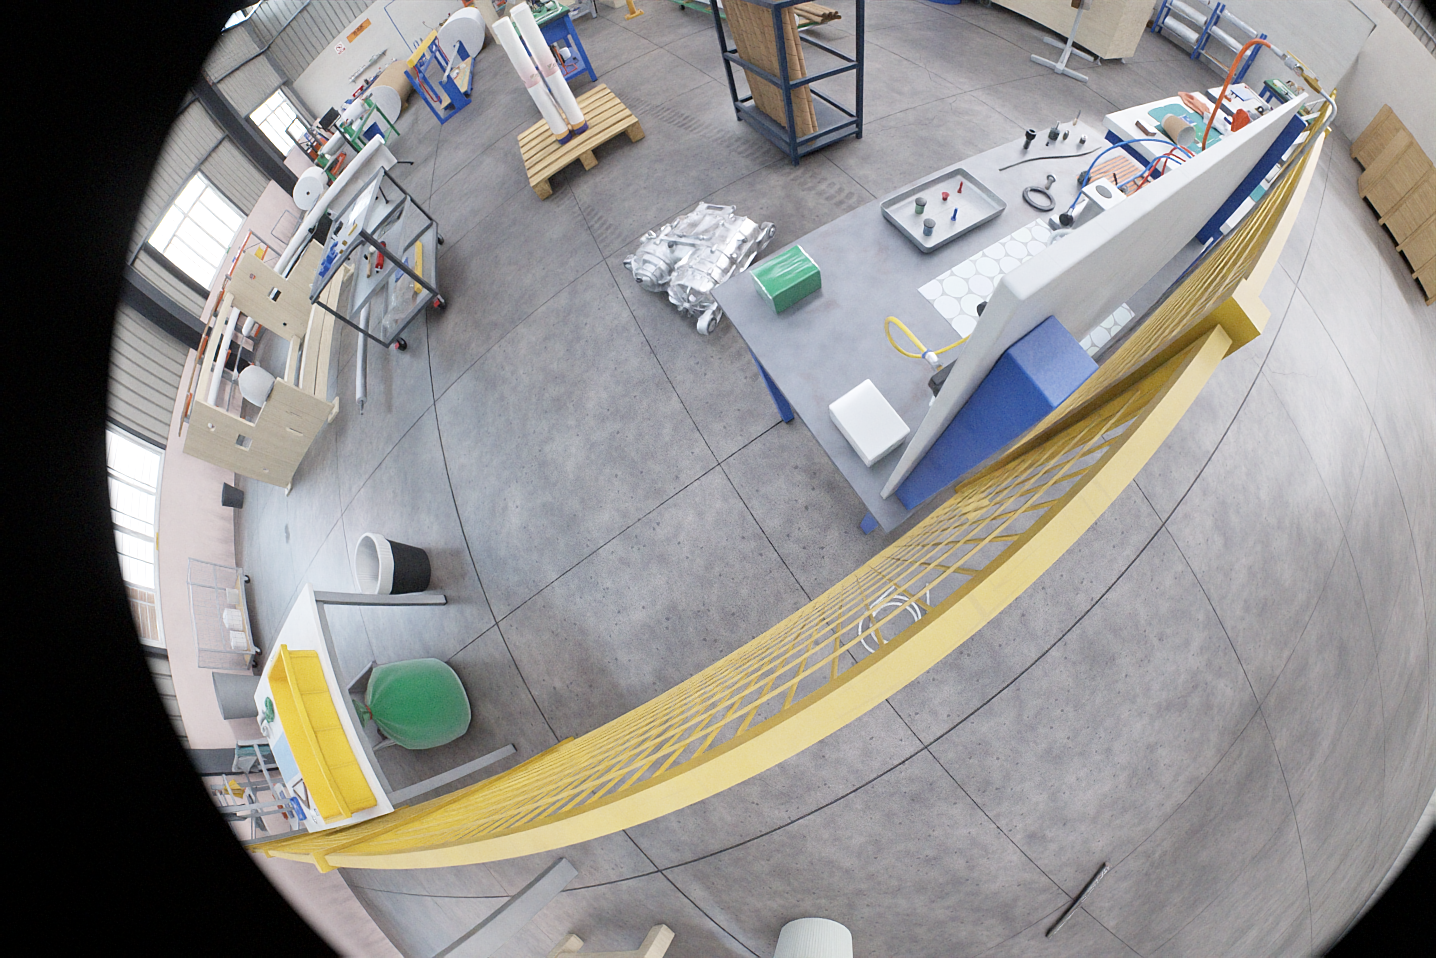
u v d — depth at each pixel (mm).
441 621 1313
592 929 799
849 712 229
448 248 2036
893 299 776
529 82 1522
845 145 2027
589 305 1763
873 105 2161
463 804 487
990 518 502
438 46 3167
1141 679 1182
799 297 769
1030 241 816
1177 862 803
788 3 1124
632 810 203
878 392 656
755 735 229
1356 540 1189
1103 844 939
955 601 254
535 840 183
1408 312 1735
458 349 1750
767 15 1238
